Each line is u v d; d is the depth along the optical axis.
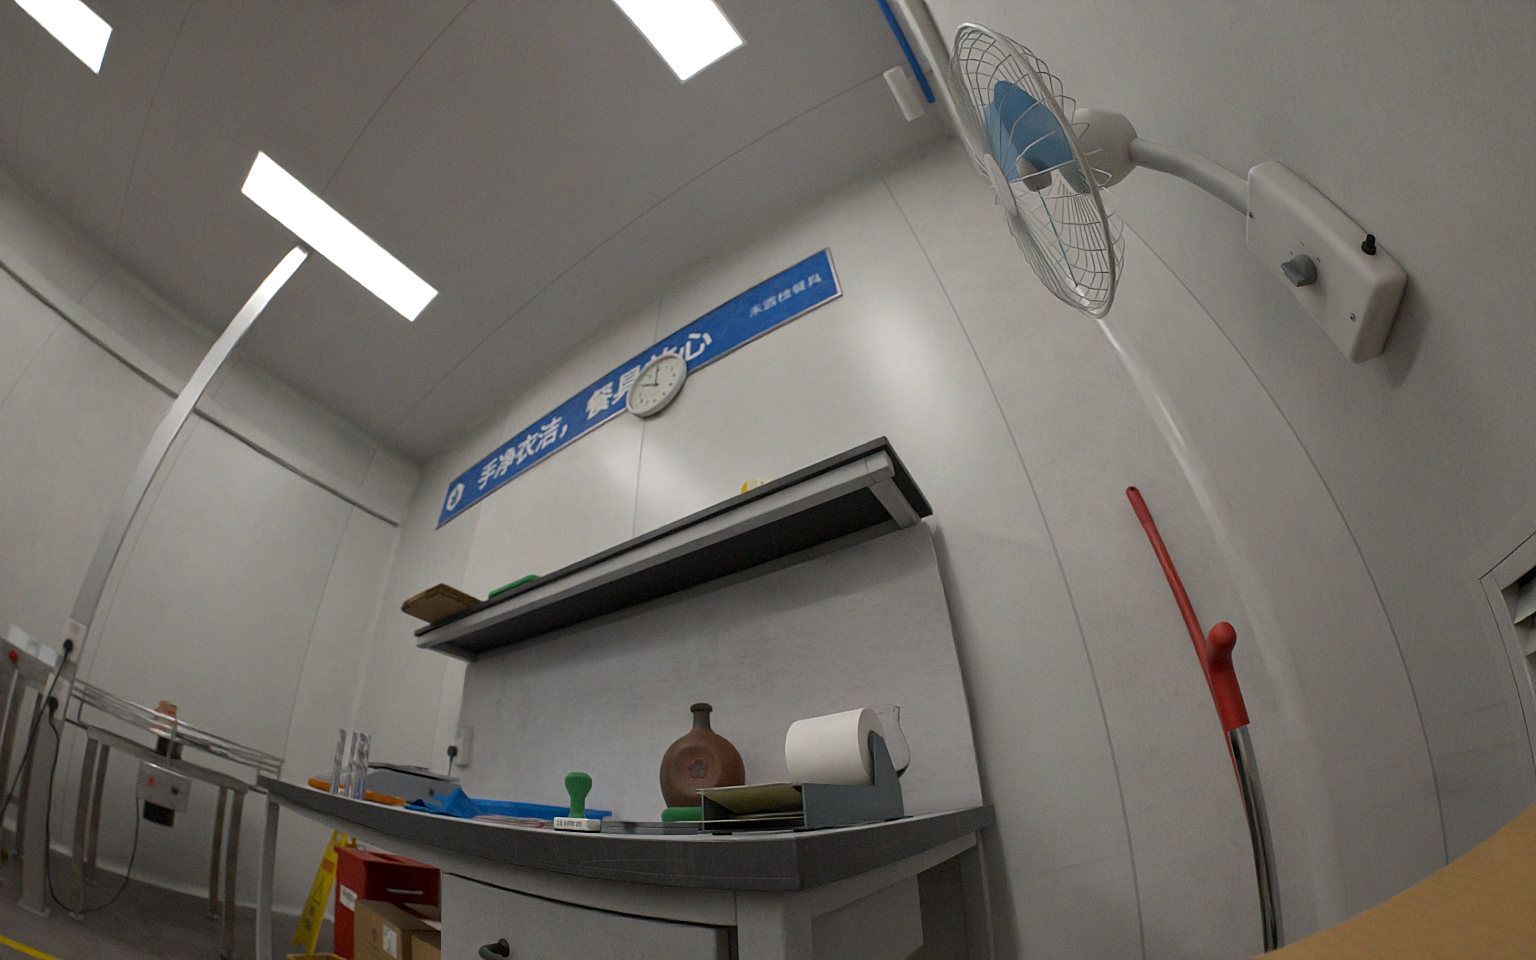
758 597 1.275
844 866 0.332
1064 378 1.170
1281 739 0.608
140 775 0.862
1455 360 0.183
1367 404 0.327
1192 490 0.891
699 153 1.958
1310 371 0.419
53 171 0.887
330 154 1.631
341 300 2.292
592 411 2.348
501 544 2.298
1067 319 1.233
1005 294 1.383
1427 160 0.133
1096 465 1.039
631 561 1.227
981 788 0.824
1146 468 0.969
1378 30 0.106
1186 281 0.663
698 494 1.696
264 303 1.745
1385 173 0.183
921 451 1.313
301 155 1.585
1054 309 1.268
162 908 0.921
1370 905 0.309
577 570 1.324
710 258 2.400
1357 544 0.400
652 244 2.317
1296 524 0.554
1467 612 0.208
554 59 1.542
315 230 1.908
